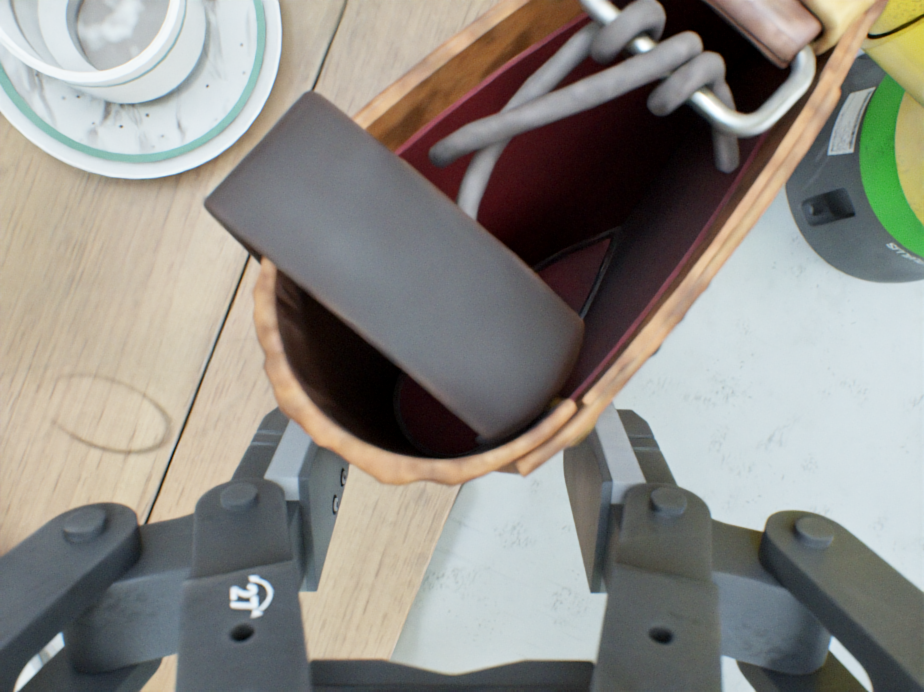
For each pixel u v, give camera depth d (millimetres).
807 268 483
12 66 331
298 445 116
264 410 371
